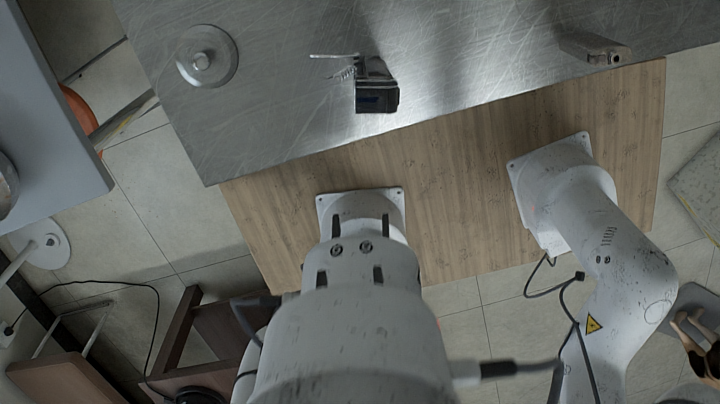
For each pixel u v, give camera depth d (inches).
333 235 11.00
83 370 57.72
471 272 28.13
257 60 17.00
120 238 64.87
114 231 64.14
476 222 26.04
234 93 17.69
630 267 15.69
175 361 57.80
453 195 25.00
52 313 73.70
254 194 24.64
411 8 16.09
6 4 20.62
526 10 16.11
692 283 73.51
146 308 72.98
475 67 17.36
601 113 22.42
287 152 19.20
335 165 23.81
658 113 22.39
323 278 7.81
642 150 23.64
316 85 17.64
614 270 16.27
